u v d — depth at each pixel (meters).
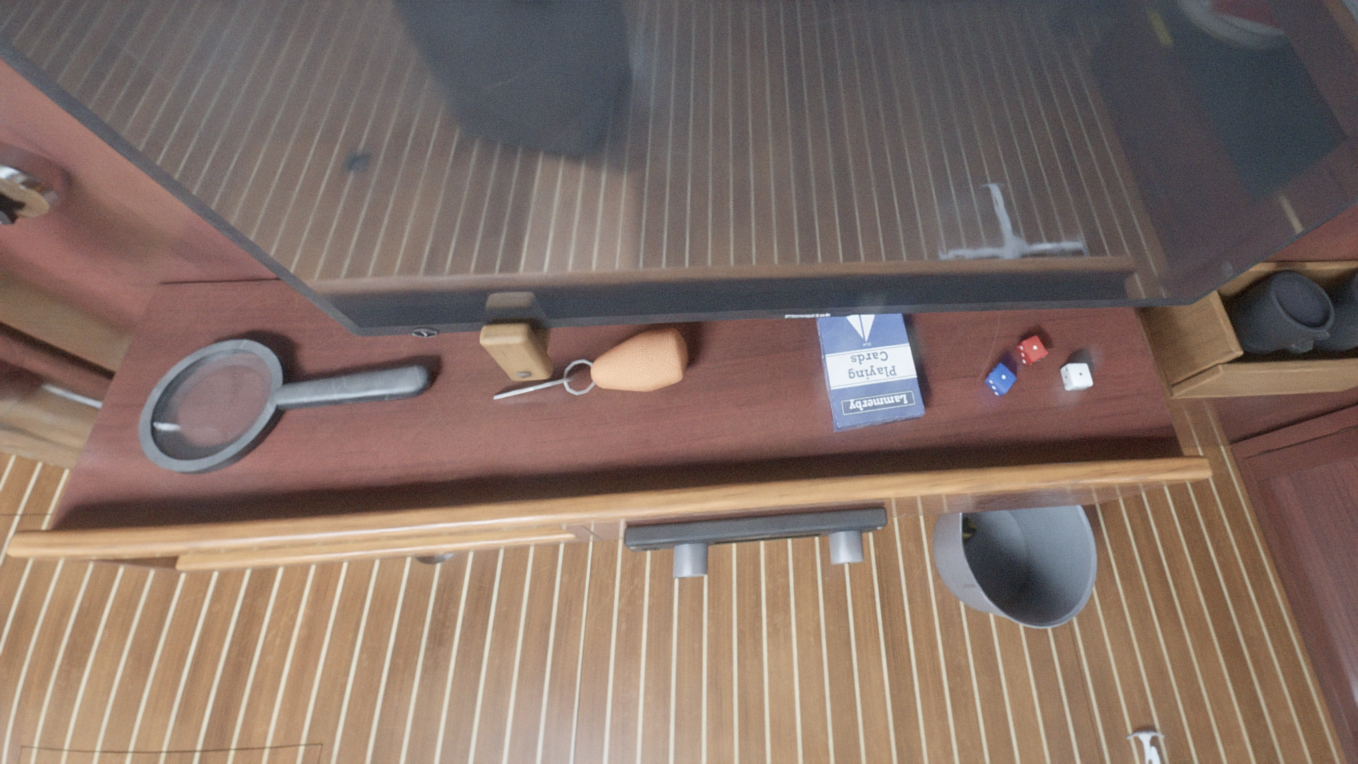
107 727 1.166
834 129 0.247
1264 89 0.246
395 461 0.470
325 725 1.208
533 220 0.285
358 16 0.185
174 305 0.511
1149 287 0.409
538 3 0.185
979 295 0.400
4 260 0.476
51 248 0.467
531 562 1.369
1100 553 1.485
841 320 0.538
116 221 0.445
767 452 0.497
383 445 0.475
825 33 0.204
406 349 0.510
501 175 0.255
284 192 0.253
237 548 0.417
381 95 0.212
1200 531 1.531
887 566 1.429
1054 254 0.357
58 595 1.259
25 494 1.338
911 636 1.369
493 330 0.365
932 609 1.397
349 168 0.243
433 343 0.515
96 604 1.260
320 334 0.510
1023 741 1.299
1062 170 0.284
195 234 0.466
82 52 0.188
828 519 0.518
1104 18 0.208
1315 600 1.372
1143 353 0.569
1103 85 0.236
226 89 0.205
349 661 1.259
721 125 0.239
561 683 1.274
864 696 1.310
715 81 0.219
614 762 1.223
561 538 0.550
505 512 0.436
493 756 1.210
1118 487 0.531
